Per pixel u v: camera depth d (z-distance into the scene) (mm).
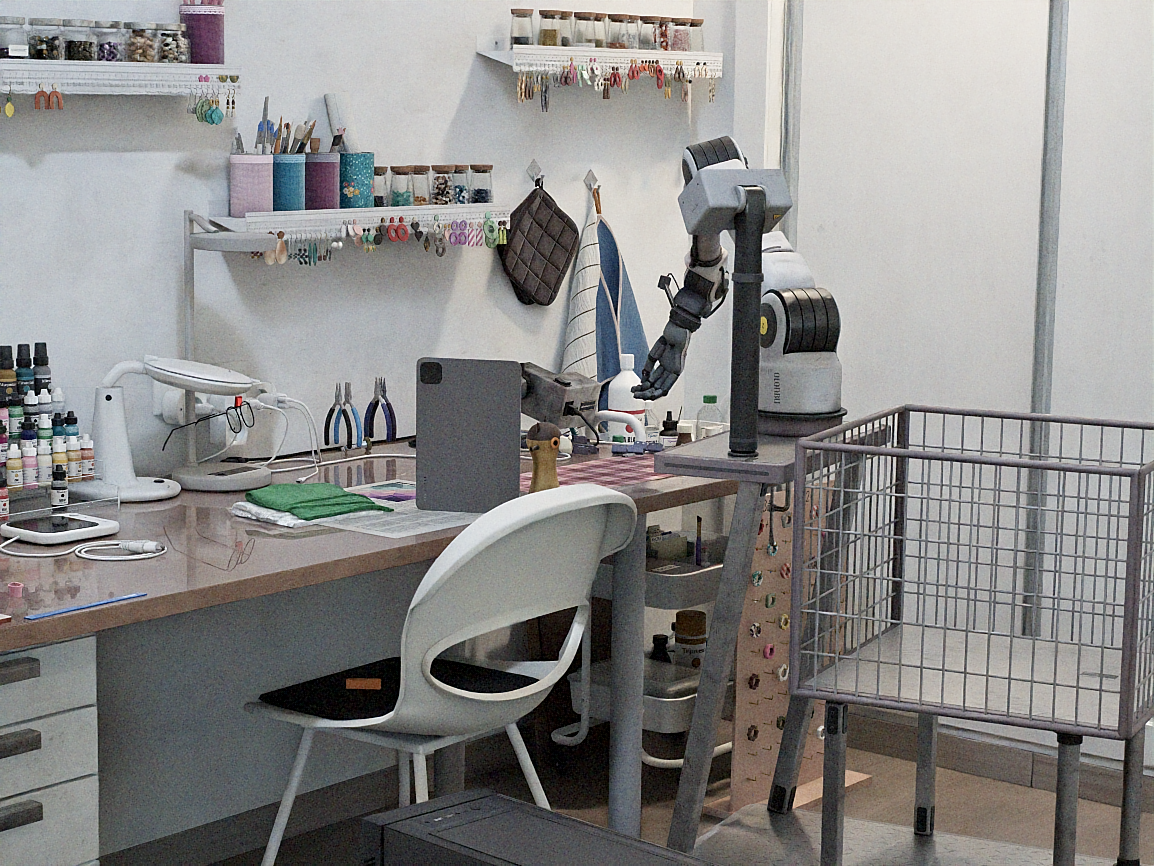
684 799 3681
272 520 3649
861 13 4981
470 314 4702
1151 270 4581
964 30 4830
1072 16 4632
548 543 3509
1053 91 4678
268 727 4371
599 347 4940
